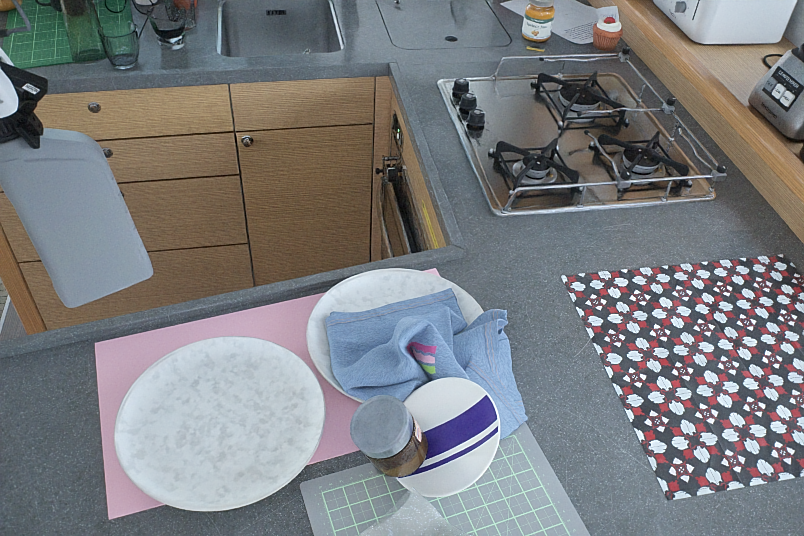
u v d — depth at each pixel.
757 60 1.615
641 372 0.981
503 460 0.867
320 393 0.900
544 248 1.165
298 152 1.719
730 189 1.315
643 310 1.069
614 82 1.583
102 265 0.789
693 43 1.660
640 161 1.308
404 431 0.779
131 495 0.809
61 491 0.809
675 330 1.042
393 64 1.574
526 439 0.891
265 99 1.604
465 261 1.132
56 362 0.946
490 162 1.326
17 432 0.863
